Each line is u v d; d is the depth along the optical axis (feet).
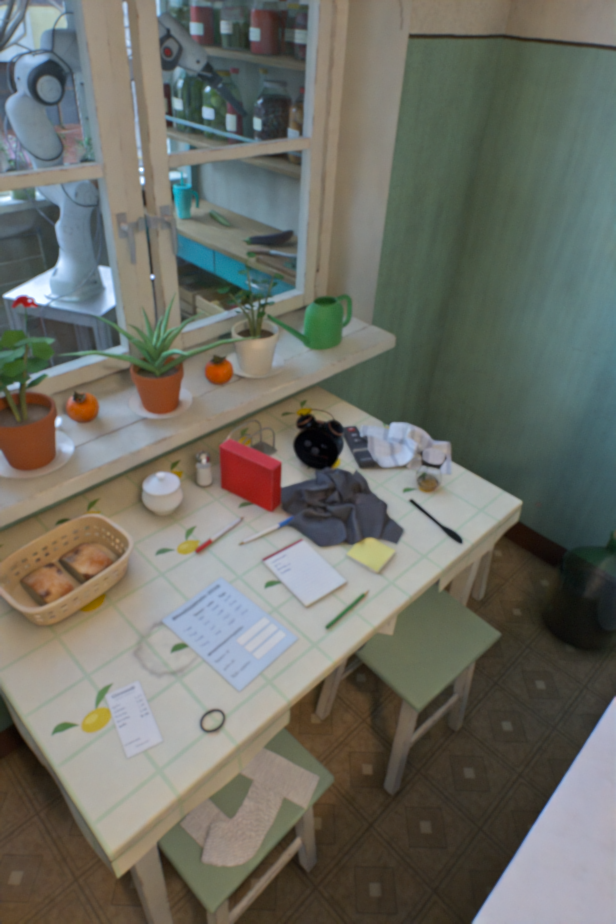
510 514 4.703
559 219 5.920
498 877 4.885
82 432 4.538
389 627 4.876
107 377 5.182
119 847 2.736
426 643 4.899
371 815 5.204
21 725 3.254
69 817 5.063
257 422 5.025
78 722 3.179
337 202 5.977
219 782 3.142
